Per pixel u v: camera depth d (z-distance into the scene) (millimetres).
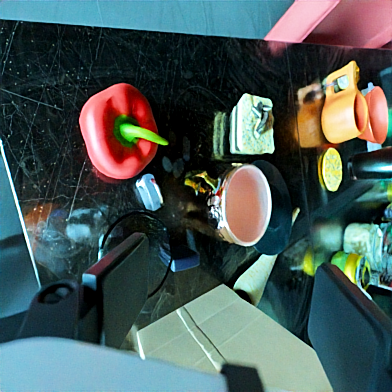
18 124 207
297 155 440
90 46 240
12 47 205
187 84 305
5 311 729
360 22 575
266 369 187
